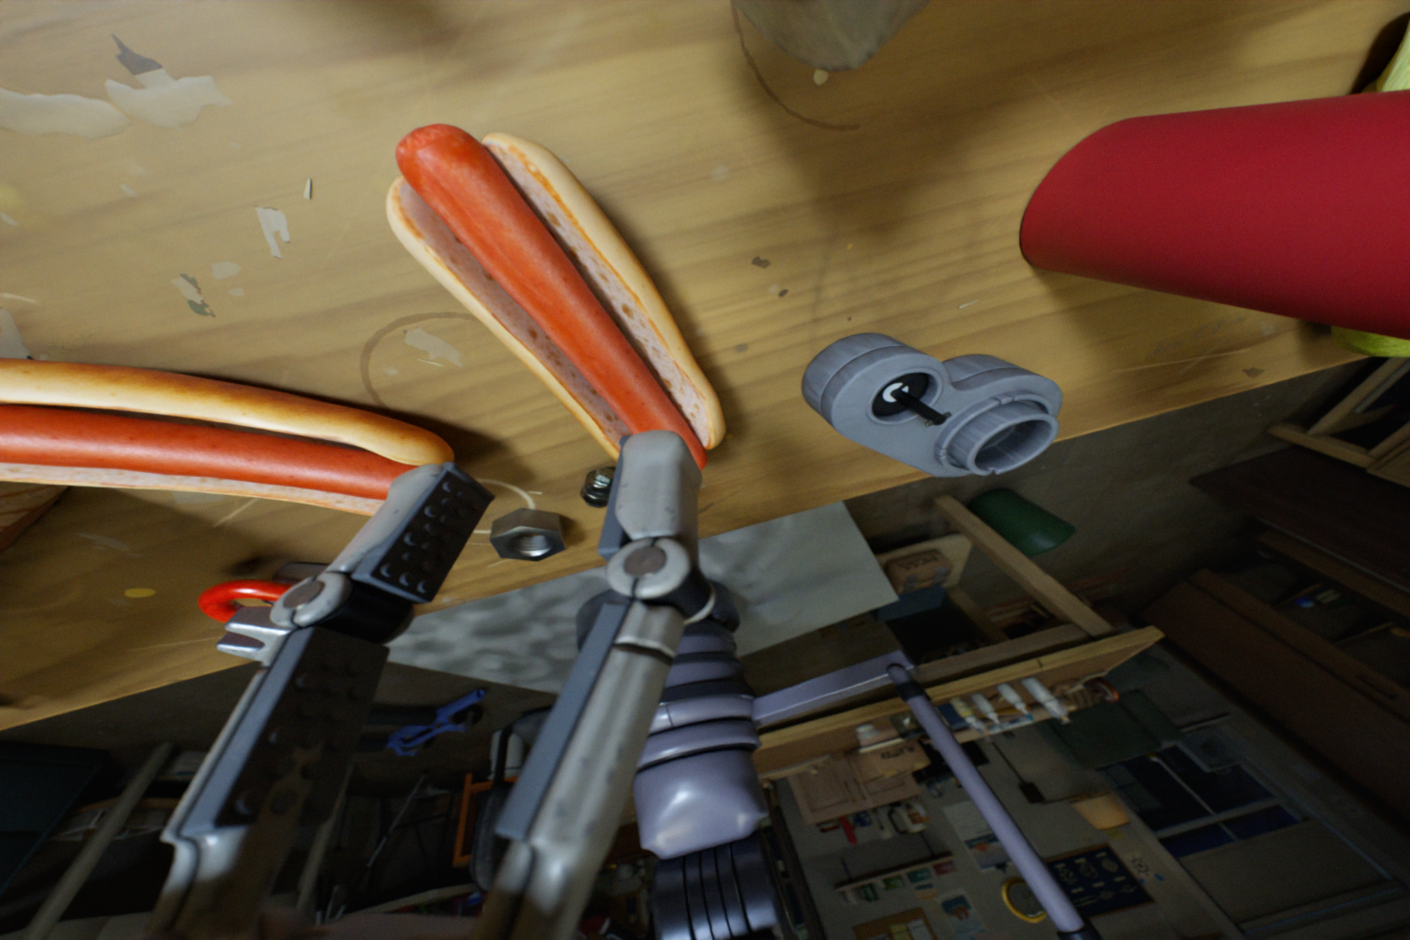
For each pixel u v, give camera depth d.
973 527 1.501
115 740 1.702
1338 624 2.938
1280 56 0.136
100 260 0.113
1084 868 2.780
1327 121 0.096
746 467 0.227
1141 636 1.084
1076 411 0.251
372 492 0.143
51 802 1.555
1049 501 1.870
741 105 0.117
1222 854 2.727
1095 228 0.135
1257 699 3.118
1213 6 0.123
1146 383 0.246
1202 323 0.219
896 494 1.574
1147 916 2.586
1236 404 1.607
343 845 2.748
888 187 0.140
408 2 0.093
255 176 0.107
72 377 0.112
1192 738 3.154
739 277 0.152
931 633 1.932
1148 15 0.121
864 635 2.686
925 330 0.186
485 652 0.582
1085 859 2.810
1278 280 0.104
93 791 1.931
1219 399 1.558
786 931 0.317
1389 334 0.099
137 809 1.761
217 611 0.190
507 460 0.190
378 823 3.003
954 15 0.113
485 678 0.642
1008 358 0.208
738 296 0.157
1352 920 2.419
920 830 2.928
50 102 0.093
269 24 0.091
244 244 0.117
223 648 0.184
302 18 0.091
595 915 2.695
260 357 0.138
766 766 1.303
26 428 0.112
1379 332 0.100
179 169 0.104
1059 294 0.186
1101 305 0.196
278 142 0.104
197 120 0.099
